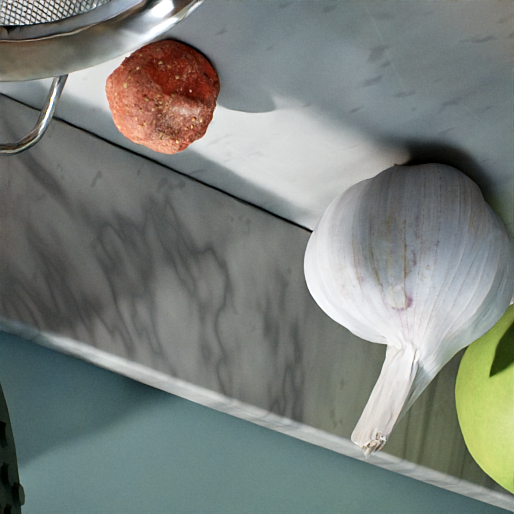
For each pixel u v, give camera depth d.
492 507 0.411
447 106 0.286
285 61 0.283
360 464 0.387
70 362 0.345
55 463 0.337
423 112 0.291
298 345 0.362
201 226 0.354
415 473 0.381
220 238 0.356
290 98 0.300
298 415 0.357
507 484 0.348
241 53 0.284
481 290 0.299
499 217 0.309
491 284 0.300
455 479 0.382
